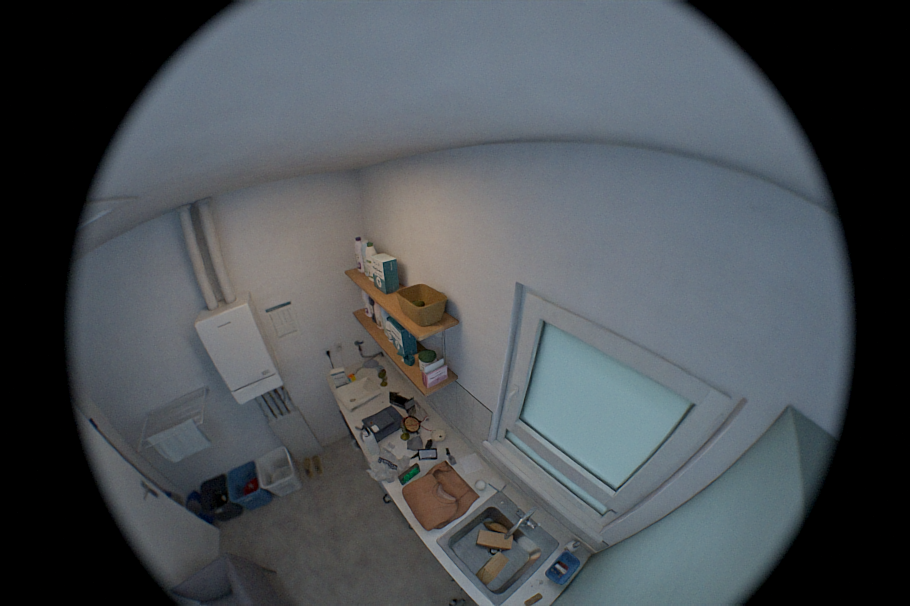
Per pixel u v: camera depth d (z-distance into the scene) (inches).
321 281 70.35
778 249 9.31
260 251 54.29
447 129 19.84
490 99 11.18
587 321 28.22
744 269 12.33
